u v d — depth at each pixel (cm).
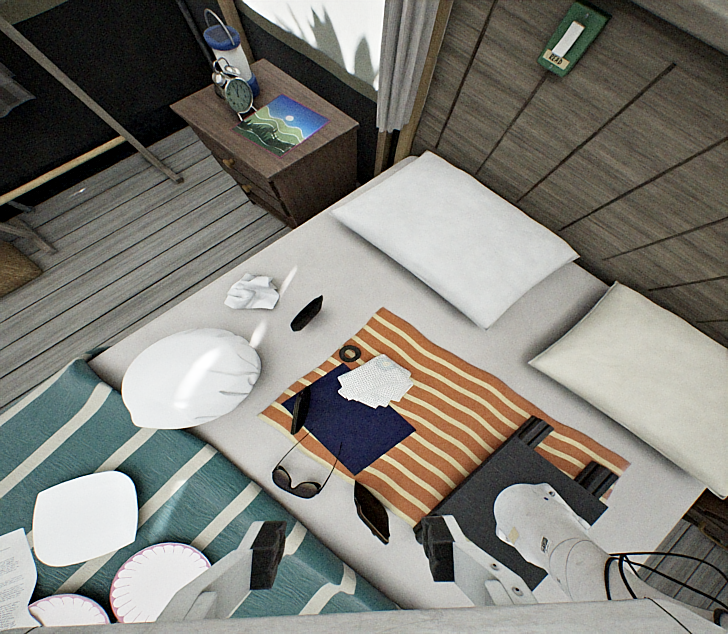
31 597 51.8
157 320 64.8
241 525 55.4
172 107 77.1
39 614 50.1
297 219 104.0
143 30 103.3
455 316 68.2
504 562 53.1
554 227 70.5
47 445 57.4
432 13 44.6
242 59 69.2
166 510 55.9
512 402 64.2
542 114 50.8
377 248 71.1
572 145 51.9
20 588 51.7
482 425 62.8
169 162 135.3
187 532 55.3
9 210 125.0
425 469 60.2
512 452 57.5
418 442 61.4
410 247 59.7
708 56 33.8
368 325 66.4
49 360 112.9
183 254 125.6
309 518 57.3
